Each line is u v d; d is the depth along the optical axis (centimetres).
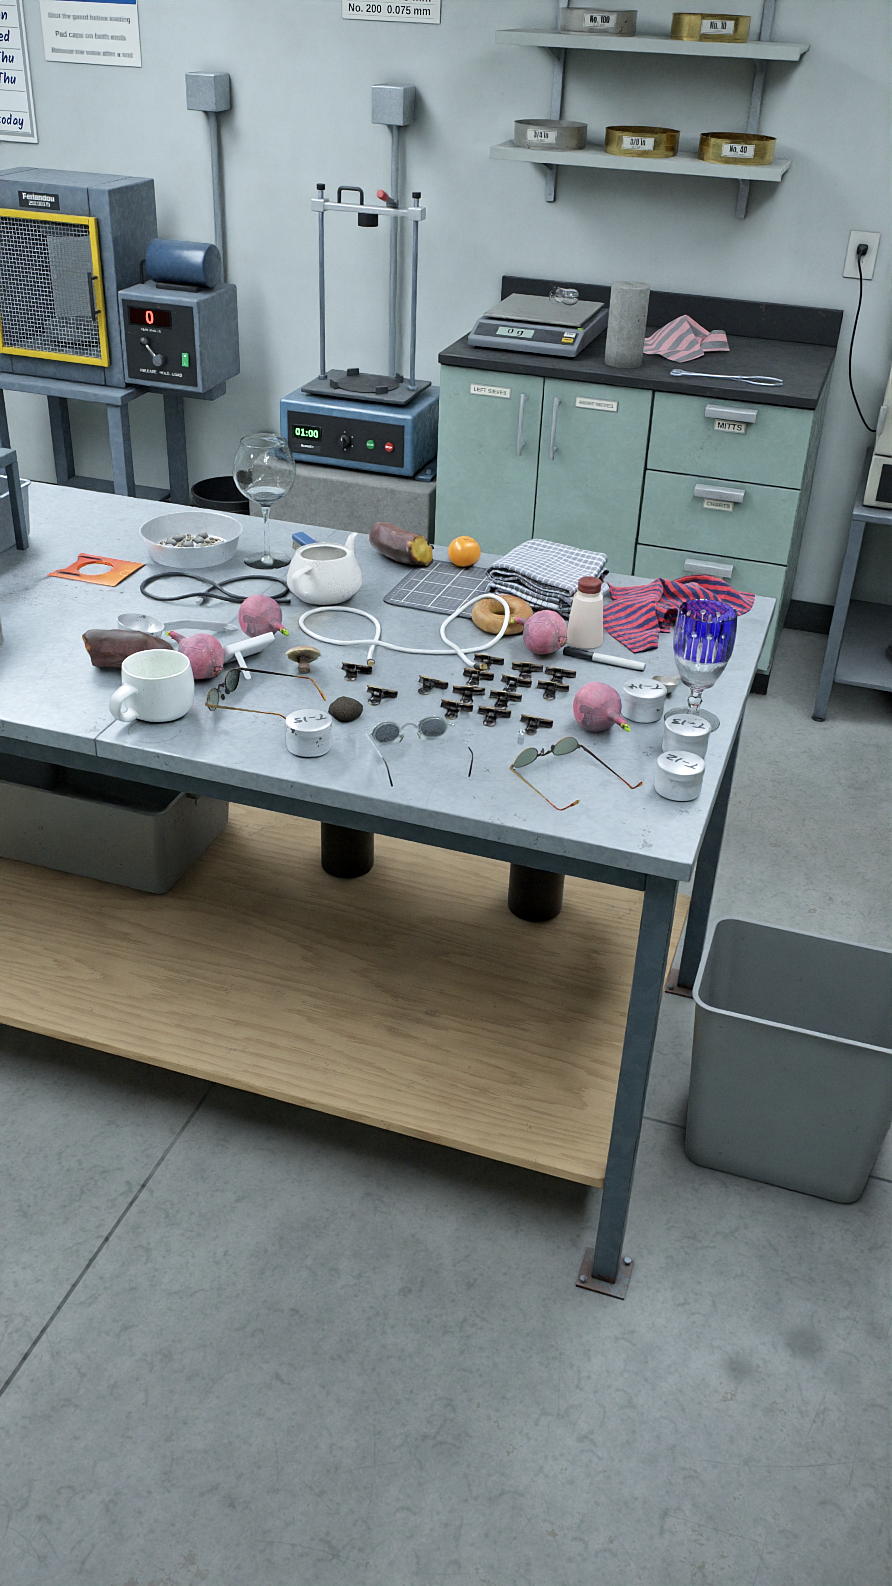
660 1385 203.3
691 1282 219.4
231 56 408.9
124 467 436.1
